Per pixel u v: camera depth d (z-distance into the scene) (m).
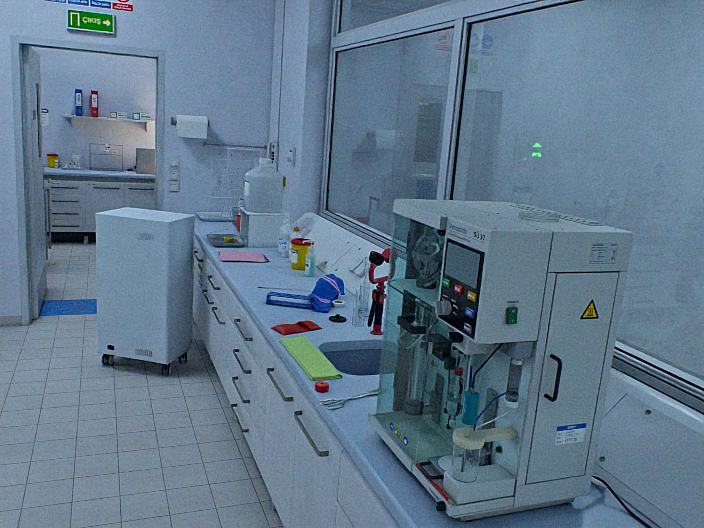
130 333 4.193
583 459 1.463
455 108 2.861
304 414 2.243
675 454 1.550
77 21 4.616
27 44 4.615
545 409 1.387
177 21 4.881
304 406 2.242
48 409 3.671
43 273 5.646
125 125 8.364
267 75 5.211
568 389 1.397
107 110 8.248
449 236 1.380
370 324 2.586
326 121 4.470
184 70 4.979
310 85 4.397
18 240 4.844
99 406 3.754
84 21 4.632
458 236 1.345
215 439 3.477
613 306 1.389
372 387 2.098
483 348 1.418
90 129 8.229
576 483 1.473
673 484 1.498
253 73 5.168
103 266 4.142
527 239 1.267
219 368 3.874
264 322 2.674
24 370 4.170
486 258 1.248
